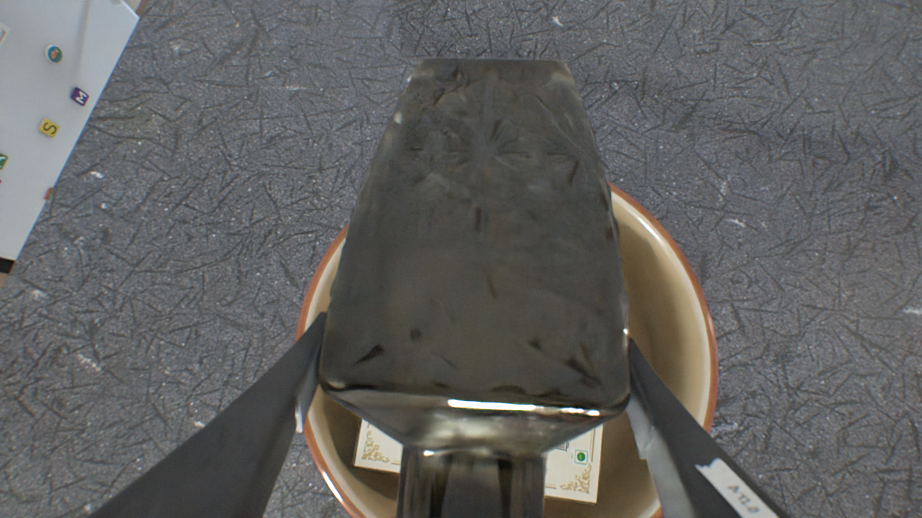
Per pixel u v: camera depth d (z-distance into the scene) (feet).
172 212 1.244
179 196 1.253
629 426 1.103
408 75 1.325
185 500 0.278
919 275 1.210
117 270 1.213
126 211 1.245
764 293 1.201
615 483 1.005
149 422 1.138
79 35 3.353
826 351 1.171
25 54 3.052
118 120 1.298
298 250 1.223
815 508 1.099
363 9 1.368
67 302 1.196
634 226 0.973
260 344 1.175
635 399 0.405
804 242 1.227
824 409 1.143
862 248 1.224
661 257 0.958
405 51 1.340
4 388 1.154
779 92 1.314
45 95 3.244
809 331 1.181
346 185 1.259
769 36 1.350
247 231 1.234
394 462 0.867
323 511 1.098
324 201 1.250
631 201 0.947
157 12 1.366
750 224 1.237
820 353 1.170
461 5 1.371
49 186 3.453
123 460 1.120
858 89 1.316
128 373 1.161
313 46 1.344
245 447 0.314
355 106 1.306
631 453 1.048
